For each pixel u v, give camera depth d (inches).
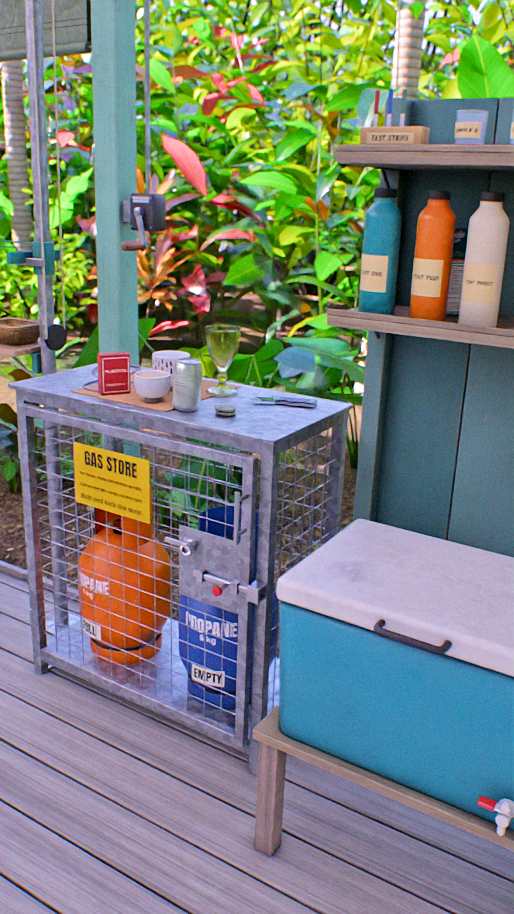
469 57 143.56
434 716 53.49
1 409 151.36
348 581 57.45
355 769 58.30
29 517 81.98
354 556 61.51
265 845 65.59
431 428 70.54
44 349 87.80
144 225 84.75
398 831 69.25
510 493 68.14
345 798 72.59
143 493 72.56
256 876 63.80
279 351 169.85
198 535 70.35
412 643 51.13
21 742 78.40
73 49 85.22
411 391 70.67
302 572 58.59
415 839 68.07
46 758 76.32
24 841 66.34
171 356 79.87
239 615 69.75
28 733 79.75
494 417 67.19
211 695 79.30
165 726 81.65
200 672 77.77
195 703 80.49
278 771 63.16
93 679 83.20
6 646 94.86
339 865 65.11
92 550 78.85
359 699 56.57
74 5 84.25
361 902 61.64
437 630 51.67
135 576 82.62
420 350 69.22
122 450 95.57
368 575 58.47
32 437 79.67
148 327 165.24
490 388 66.74
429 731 54.06
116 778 74.06
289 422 68.74
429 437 70.87
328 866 64.97
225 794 72.58
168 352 79.70
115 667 86.11
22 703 84.41
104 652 86.50
